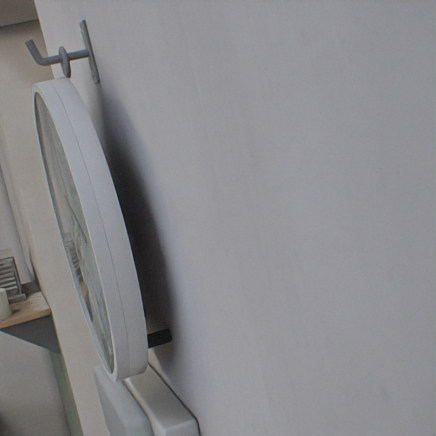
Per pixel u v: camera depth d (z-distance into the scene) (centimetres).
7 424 390.6
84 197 72.0
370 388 38.5
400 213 31.4
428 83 27.4
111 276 72.6
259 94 42.4
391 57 29.2
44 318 293.6
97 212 72.0
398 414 36.3
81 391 286.6
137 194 81.1
